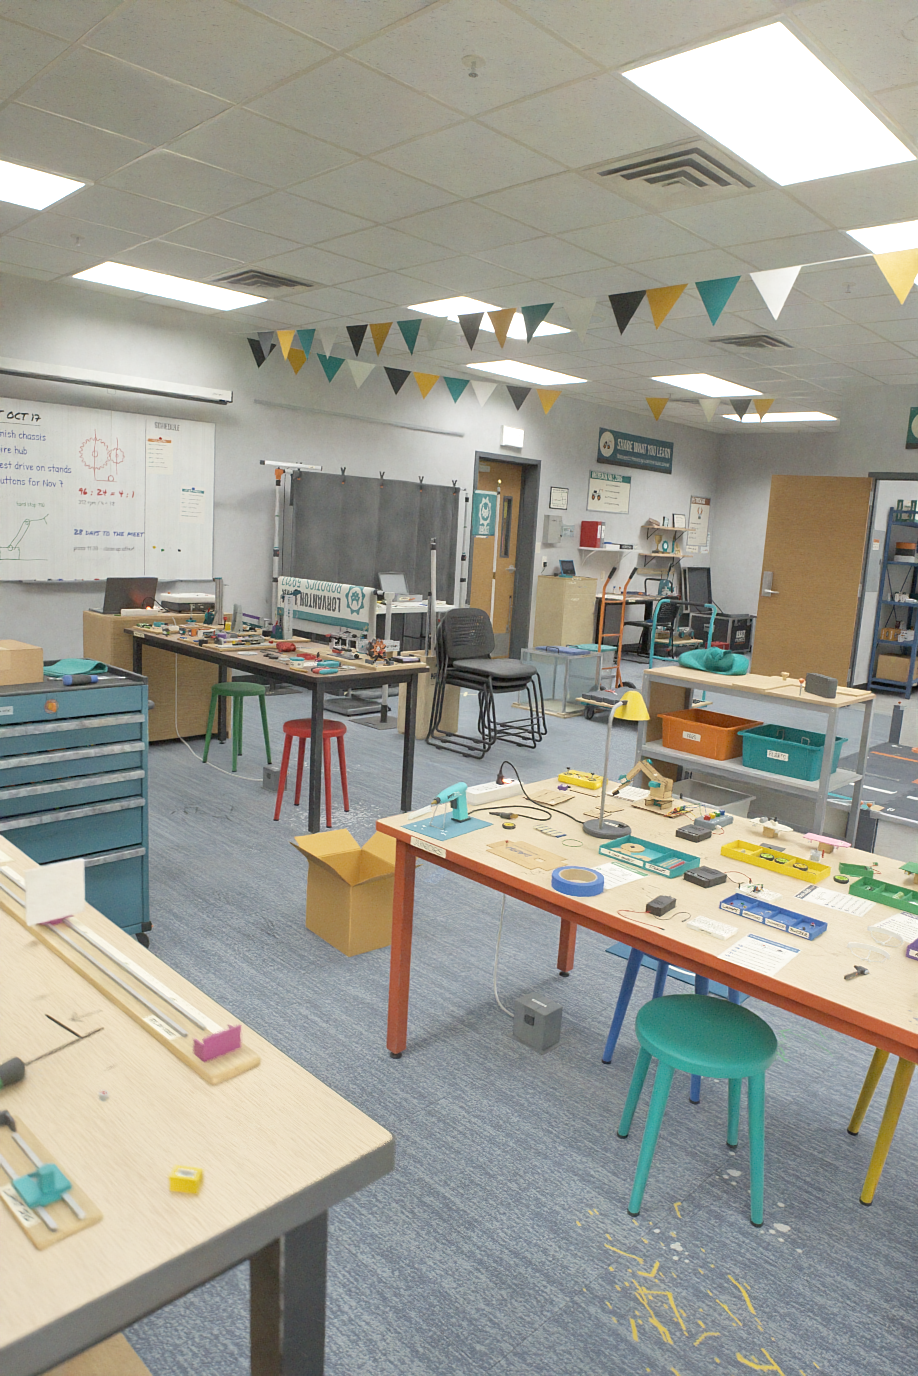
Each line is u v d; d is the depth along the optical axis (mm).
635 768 2598
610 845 2198
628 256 4814
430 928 3243
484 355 7870
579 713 7256
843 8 2390
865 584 8239
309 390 7589
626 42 2672
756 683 3881
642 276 5170
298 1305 755
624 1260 1763
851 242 4307
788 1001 1615
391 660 4370
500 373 8689
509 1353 1536
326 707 6842
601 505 10676
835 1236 1845
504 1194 1935
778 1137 2169
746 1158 2087
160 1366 1463
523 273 5273
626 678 9342
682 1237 1831
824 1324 1619
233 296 6175
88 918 1118
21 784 2665
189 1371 1459
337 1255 1737
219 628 5320
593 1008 2748
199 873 3608
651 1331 1595
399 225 4537
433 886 3628
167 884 3479
